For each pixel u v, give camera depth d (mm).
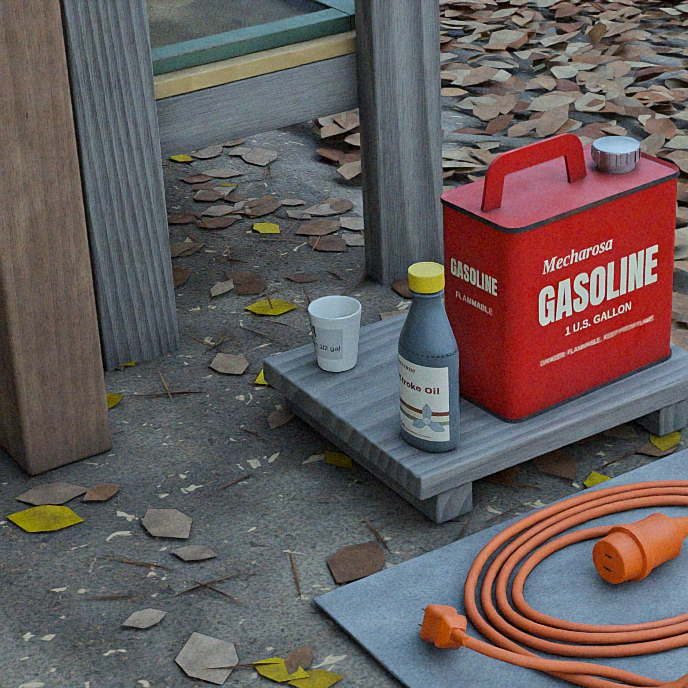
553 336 1627
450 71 2977
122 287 1872
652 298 1692
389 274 2061
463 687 1390
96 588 1546
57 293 1652
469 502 1614
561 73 3042
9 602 1533
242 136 1928
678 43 3566
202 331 1977
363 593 1507
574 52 3273
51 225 1622
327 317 1758
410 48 1958
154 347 1922
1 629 1499
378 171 1998
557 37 3279
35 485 1702
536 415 1649
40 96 1569
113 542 1609
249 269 2117
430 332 1550
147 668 1444
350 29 1981
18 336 1647
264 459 1727
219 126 1908
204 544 1600
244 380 1871
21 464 1722
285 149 2491
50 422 1700
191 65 1887
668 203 1658
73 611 1518
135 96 1797
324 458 1724
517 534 1577
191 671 1434
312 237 2188
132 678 1433
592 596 1490
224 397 1841
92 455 1742
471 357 1656
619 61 3136
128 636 1483
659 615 1462
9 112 1559
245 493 1673
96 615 1511
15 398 1679
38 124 1578
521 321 1595
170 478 1703
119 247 1852
